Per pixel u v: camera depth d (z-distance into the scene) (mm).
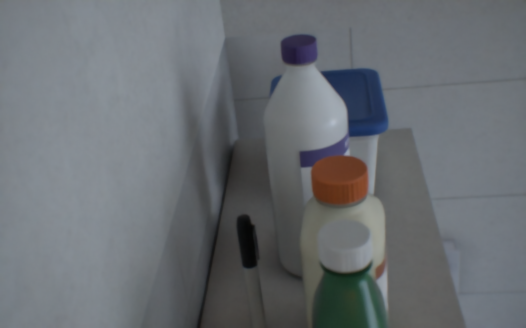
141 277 519
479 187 1115
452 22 982
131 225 502
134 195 513
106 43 471
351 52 1014
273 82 923
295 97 655
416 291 715
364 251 433
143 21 570
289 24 999
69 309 381
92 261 420
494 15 973
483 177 1105
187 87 727
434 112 1054
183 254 662
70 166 394
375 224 573
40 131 357
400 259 761
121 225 479
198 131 772
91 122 432
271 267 773
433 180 1114
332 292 449
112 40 485
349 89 877
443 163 1097
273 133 671
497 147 1077
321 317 455
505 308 1236
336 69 1029
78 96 413
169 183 623
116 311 459
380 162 939
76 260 395
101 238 437
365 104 836
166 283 592
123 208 485
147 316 530
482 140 1072
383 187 886
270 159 696
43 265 351
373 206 589
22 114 338
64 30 398
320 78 663
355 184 554
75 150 403
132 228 504
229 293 743
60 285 371
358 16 986
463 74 1020
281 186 698
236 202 893
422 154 1091
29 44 351
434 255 761
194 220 722
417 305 698
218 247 815
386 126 797
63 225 379
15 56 335
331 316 448
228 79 1026
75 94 408
